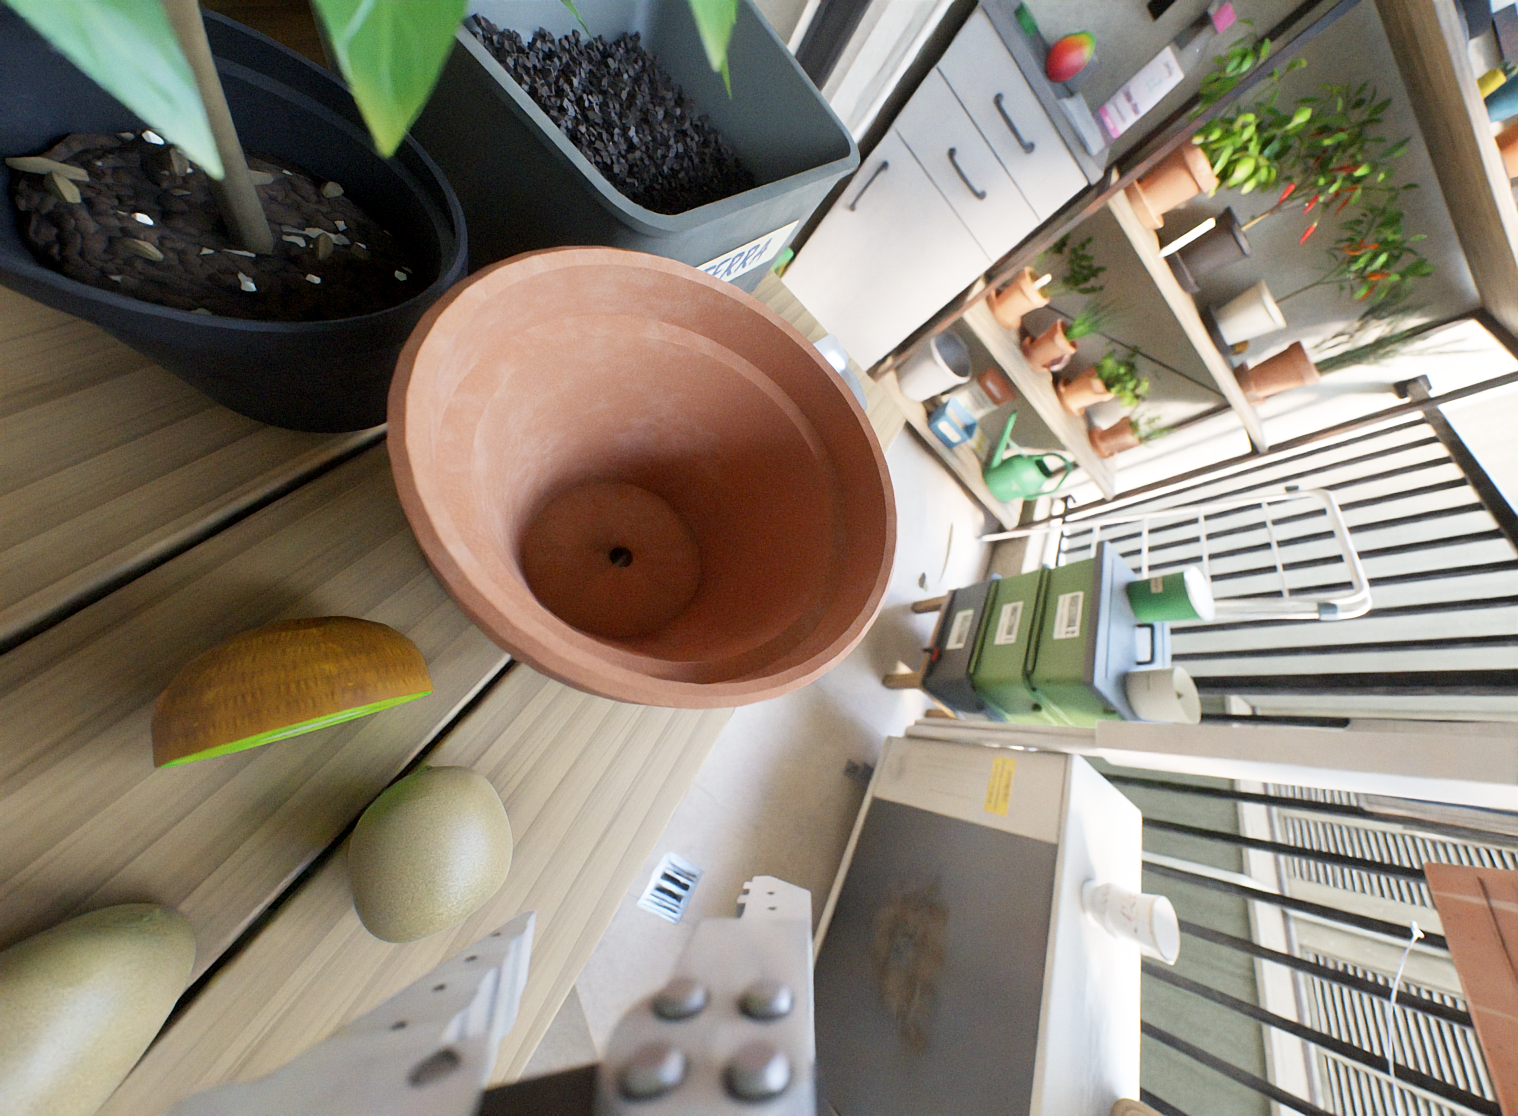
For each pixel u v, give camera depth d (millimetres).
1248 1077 712
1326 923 2995
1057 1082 600
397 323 124
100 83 117
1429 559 2620
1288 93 1026
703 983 54
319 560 162
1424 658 3078
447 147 165
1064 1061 617
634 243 160
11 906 113
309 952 136
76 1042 91
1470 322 1160
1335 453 2438
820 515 182
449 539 85
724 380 174
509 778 174
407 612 172
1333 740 589
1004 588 1274
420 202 146
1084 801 819
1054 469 1971
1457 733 771
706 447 204
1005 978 694
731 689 108
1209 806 3652
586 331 139
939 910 832
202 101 99
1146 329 1462
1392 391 1319
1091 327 1392
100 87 118
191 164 128
